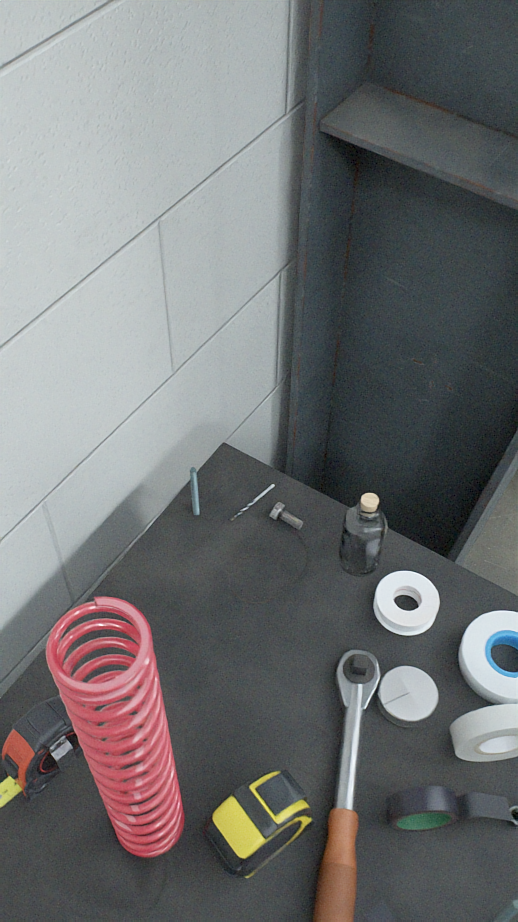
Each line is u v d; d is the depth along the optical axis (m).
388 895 0.697
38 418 0.811
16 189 0.654
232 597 0.849
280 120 0.918
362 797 0.741
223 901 0.693
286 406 1.313
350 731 0.754
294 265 1.109
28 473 0.839
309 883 0.701
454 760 0.759
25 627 0.974
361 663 0.775
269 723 0.777
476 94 0.877
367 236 1.080
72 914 0.687
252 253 1.003
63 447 0.868
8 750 0.709
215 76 0.791
